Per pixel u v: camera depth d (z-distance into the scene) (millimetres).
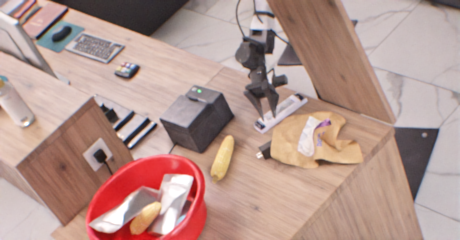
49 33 3535
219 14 4527
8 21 2802
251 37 2522
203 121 2591
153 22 4620
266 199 2399
